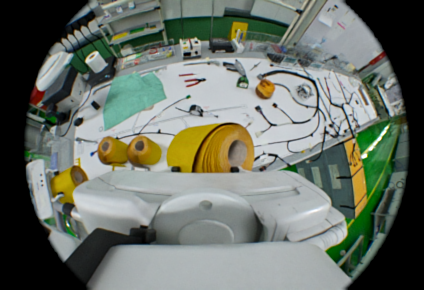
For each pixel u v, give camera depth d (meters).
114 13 0.755
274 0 0.446
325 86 0.838
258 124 0.619
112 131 0.508
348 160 0.803
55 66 0.172
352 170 0.788
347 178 0.806
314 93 0.771
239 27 1.504
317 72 0.873
